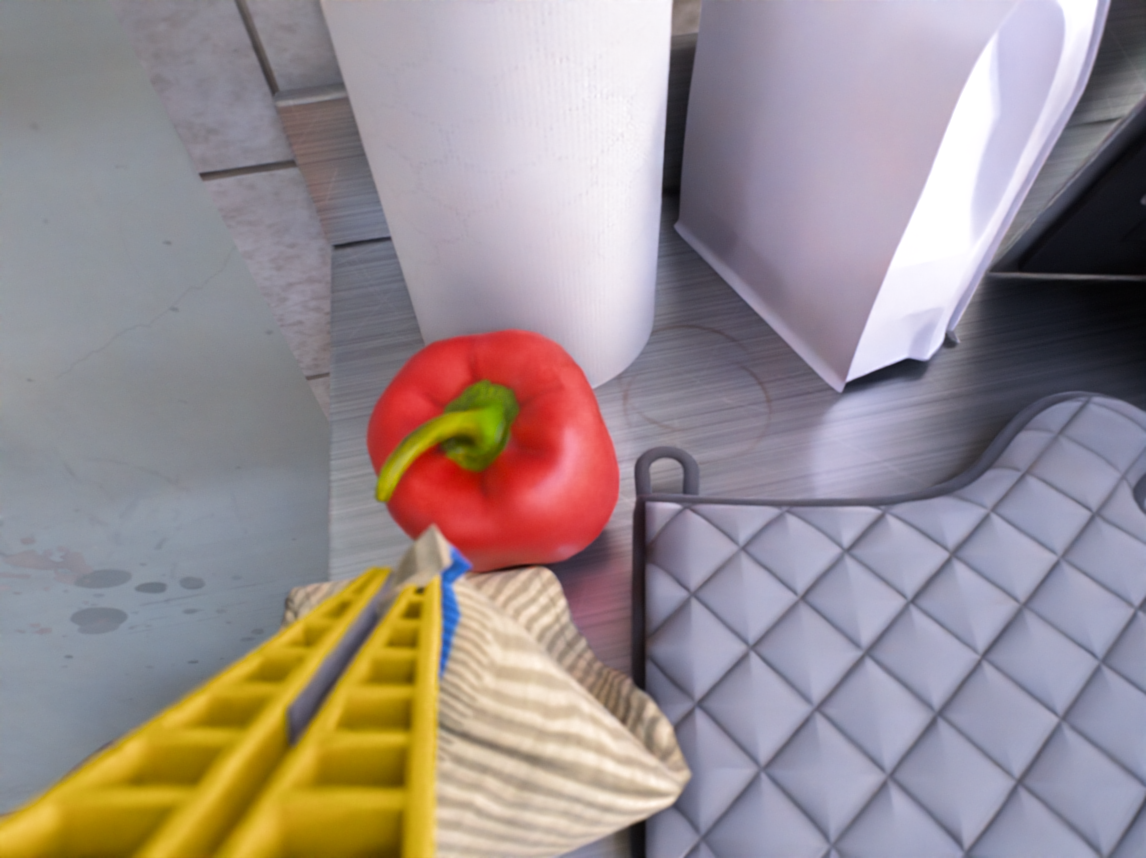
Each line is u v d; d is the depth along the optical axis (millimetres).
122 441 489
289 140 329
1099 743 191
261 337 444
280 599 701
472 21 185
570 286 261
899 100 220
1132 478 247
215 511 571
